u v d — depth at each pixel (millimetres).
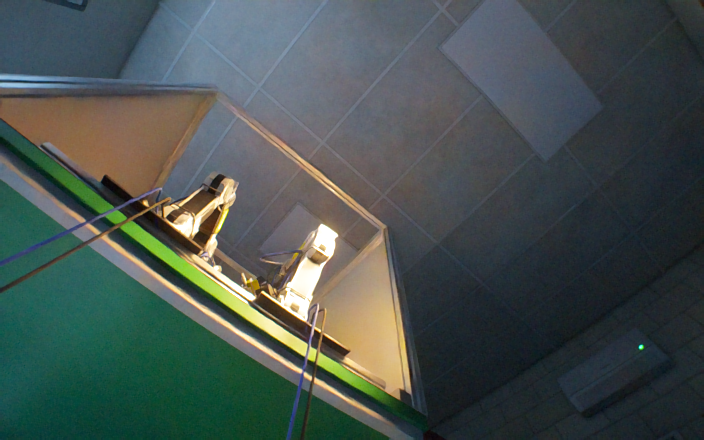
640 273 2403
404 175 2223
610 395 2049
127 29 1847
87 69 1796
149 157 1270
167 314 506
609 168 2117
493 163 2159
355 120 2113
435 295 2564
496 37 1867
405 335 813
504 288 2511
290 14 1899
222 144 2217
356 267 1582
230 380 554
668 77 1878
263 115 2132
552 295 2512
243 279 1044
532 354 2755
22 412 659
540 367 2723
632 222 2250
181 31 1960
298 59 1994
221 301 490
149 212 520
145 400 598
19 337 561
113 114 863
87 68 1791
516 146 2108
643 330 2235
